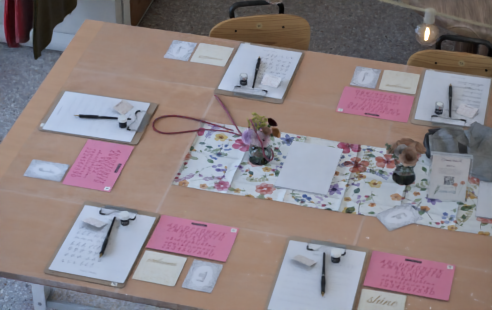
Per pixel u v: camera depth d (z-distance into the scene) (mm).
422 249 3909
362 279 3802
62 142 4326
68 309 4434
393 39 6282
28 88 5929
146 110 4465
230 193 4113
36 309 4469
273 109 4485
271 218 4020
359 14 6466
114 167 4217
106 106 4483
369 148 4307
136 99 4528
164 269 3827
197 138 4345
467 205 4074
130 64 4704
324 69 4686
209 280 3792
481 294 3754
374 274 3817
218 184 4150
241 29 4942
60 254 3872
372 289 3768
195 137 4350
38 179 4167
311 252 3886
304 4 6540
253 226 3989
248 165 4230
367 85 4604
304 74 4659
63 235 3950
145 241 3925
